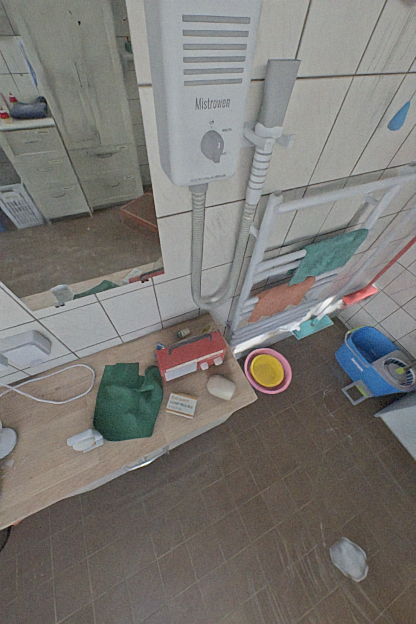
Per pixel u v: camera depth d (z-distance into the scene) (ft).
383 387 4.638
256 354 5.330
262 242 1.921
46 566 3.433
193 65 0.848
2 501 1.821
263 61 1.149
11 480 1.899
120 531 3.689
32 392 2.303
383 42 1.318
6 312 1.669
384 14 1.211
